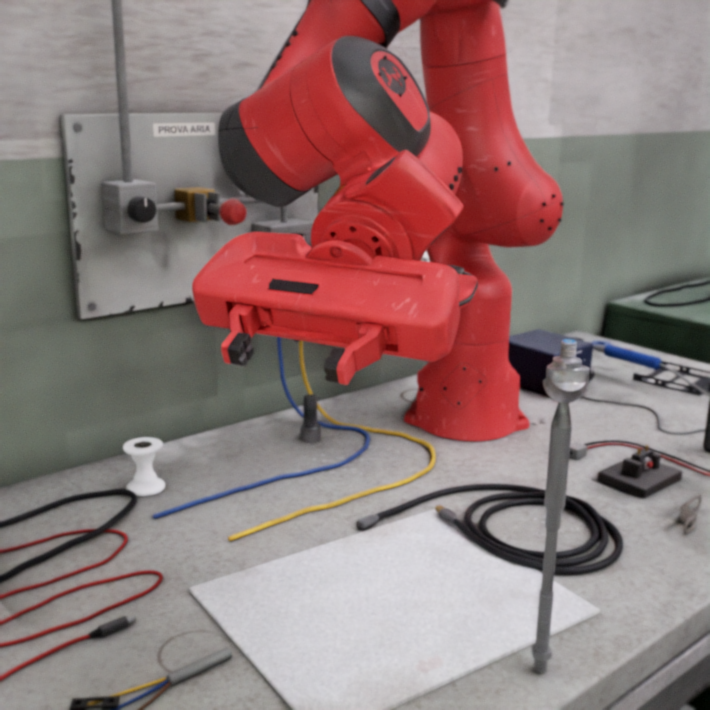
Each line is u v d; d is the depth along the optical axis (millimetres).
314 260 656
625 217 1856
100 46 1046
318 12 834
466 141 1122
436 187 637
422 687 730
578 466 1172
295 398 1376
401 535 977
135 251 1125
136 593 867
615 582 897
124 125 1046
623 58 1720
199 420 1267
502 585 881
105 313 1118
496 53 1092
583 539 982
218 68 1154
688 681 955
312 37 833
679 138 1920
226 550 949
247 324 629
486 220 1142
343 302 609
